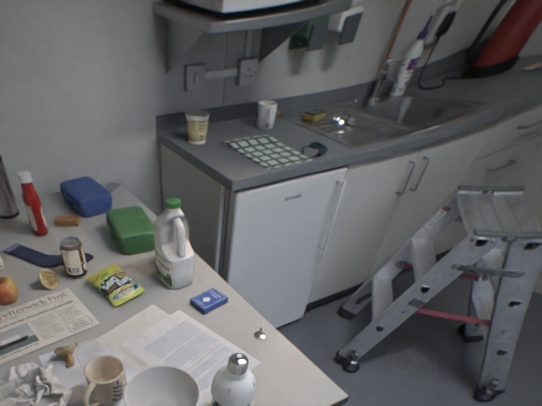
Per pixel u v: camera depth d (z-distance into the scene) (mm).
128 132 1659
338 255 1990
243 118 1861
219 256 1679
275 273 1816
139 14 1435
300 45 1780
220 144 1607
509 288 1495
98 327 1066
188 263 1145
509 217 1499
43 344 1010
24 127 1466
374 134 1736
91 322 1072
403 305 1669
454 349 2094
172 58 1508
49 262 1266
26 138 1491
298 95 1932
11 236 1388
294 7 1355
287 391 921
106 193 1476
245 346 1024
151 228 1297
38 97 1430
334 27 1750
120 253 1325
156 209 1961
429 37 2103
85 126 1563
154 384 814
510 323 1589
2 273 1232
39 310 1103
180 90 1652
